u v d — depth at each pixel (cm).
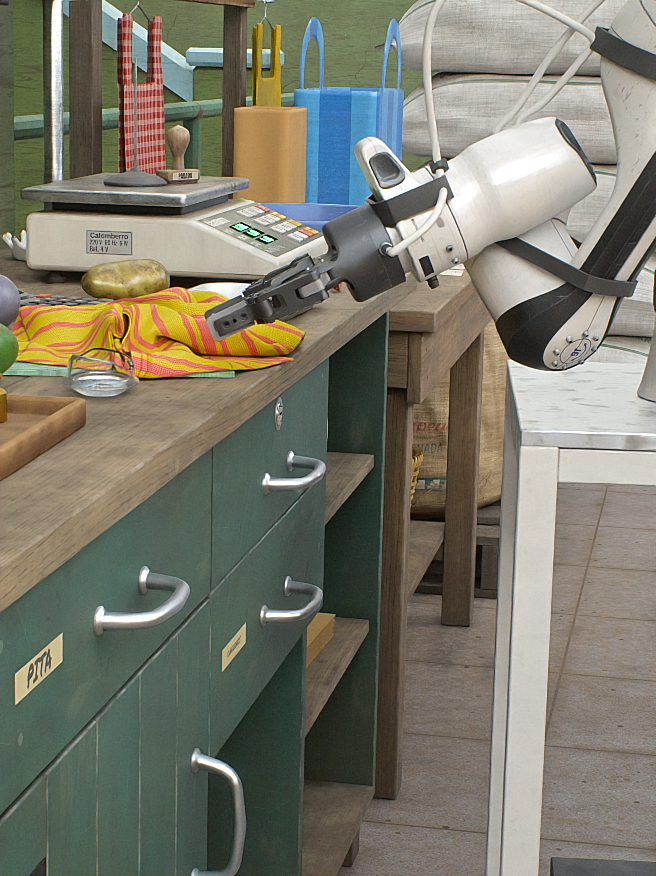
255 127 332.7
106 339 178.1
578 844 288.3
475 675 365.2
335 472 258.3
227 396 166.3
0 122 278.3
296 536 203.4
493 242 166.3
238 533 176.9
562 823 296.0
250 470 180.1
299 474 203.0
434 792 307.2
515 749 183.6
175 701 158.2
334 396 269.9
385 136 362.5
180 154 251.5
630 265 164.0
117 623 135.2
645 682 363.4
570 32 161.5
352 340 267.9
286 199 334.3
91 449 143.4
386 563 296.3
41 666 124.1
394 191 162.3
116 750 142.2
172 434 149.6
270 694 223.4
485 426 425.3
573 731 336.3
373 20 900.3
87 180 253.7
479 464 426.2
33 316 188.2
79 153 294.1
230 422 164.7
